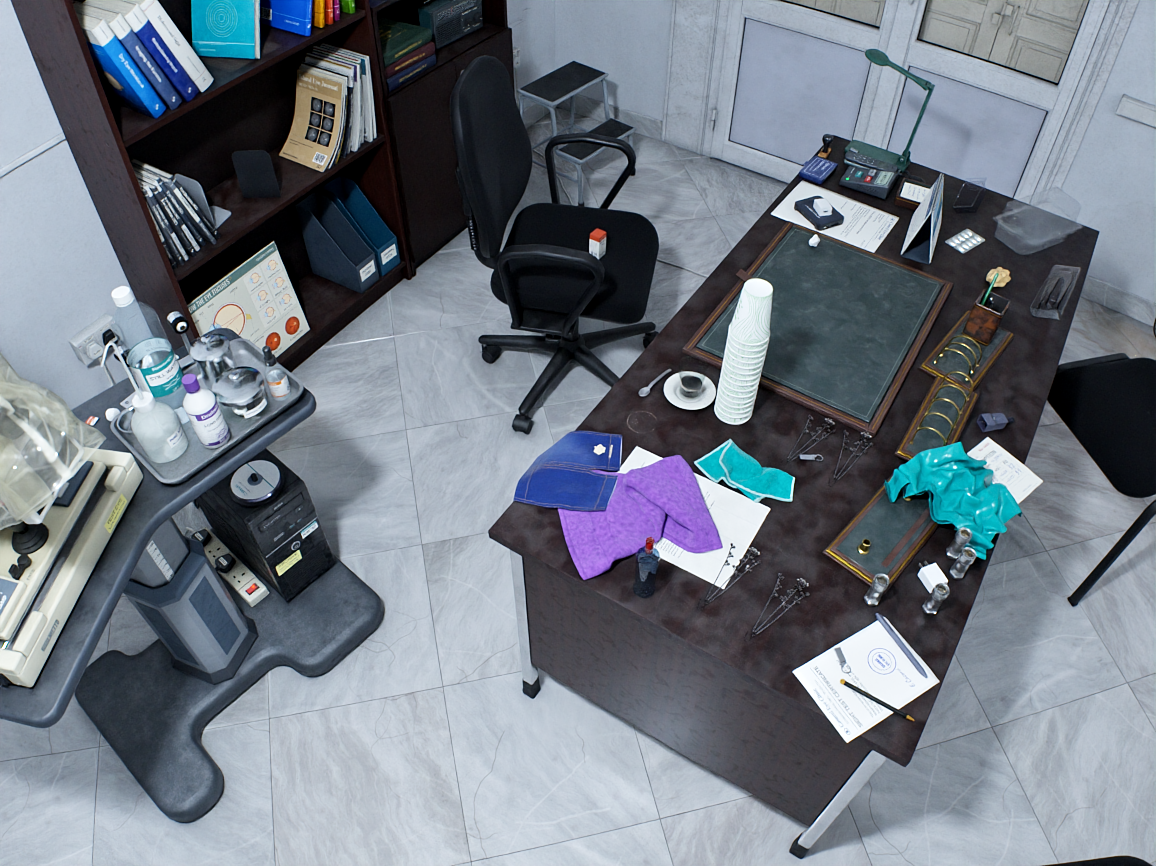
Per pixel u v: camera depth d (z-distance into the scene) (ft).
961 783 6.644
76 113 6.480
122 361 4.828
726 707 5.301
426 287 10.598
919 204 7.513
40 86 6.534
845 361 6.211
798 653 4.757
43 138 6.770
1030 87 9.357
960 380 6.092
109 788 6.524
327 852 6.283
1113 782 6.594
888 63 7.428
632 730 6.971
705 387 6.041
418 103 9.250
